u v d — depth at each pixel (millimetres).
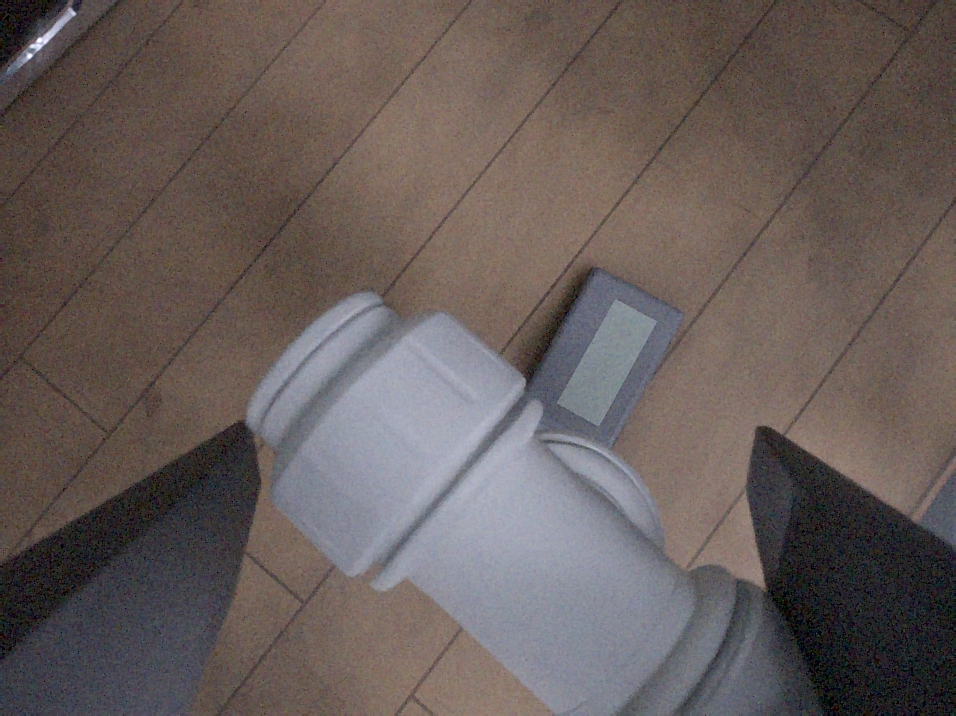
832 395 251
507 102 276
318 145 278
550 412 242
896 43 270
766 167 266
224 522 96
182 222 277
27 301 275
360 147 277
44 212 281
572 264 264
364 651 247
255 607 252
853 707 79
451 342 93
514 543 89
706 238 263
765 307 257
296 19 288
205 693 248
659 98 273
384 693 244
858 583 76
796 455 94
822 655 84
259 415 95
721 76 272
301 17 288
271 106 282
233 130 282
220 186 278
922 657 67
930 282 255
